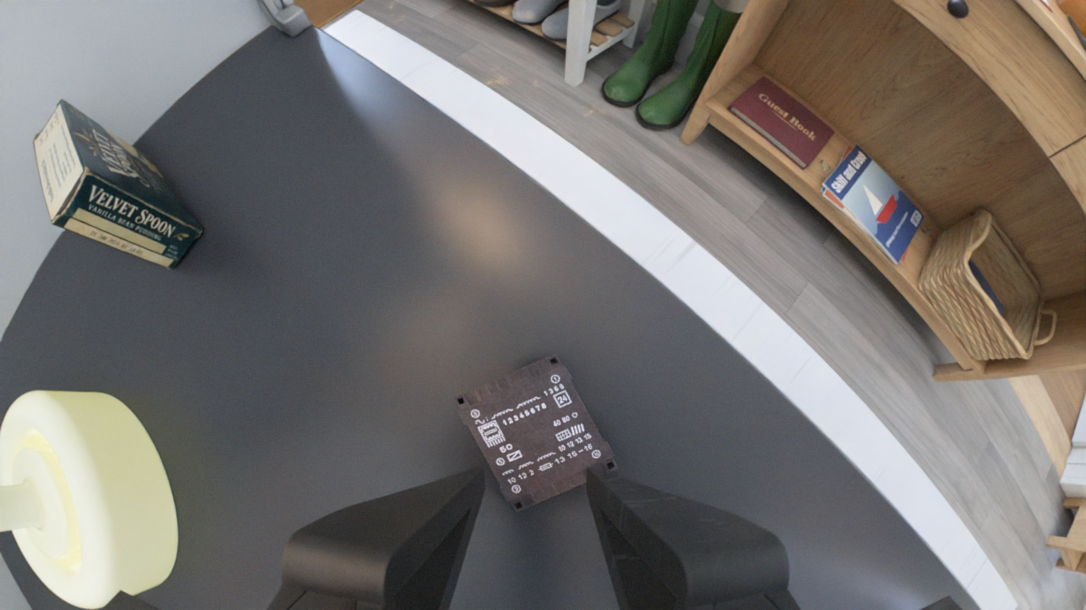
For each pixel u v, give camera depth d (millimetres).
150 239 165
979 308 619
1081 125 228
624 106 1035
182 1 167
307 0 1178
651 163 1008
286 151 211
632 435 179
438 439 178
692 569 57
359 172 207
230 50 230
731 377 185
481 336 188
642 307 192
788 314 924
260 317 189
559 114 1039
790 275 946
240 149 212
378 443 177
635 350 187
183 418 176
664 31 889
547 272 195
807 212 987
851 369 894
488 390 159
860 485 171
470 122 217
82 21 118
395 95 219
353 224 200
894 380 886
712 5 726
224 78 227
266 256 196
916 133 680
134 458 151
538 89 1058
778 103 832
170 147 214
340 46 230
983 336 648
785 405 182
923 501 170
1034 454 811
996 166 553
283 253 197
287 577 54
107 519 116
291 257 196
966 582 152
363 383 183
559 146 214
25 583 128
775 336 192
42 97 127
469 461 176
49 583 93
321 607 51
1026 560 708
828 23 643
